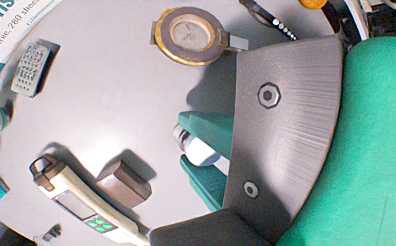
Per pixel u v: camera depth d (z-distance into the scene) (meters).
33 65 0.074
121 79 0.116
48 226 0.102
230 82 0.151
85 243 0.124
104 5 0.093
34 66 0.075
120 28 0.105
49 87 0.093
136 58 0.116
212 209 0.070
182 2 0.116
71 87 0.101
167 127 0.138
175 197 0.156
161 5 0.111
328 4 0.640
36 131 0.093
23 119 0.085
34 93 0.081
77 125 0.109
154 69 0.123
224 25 0.136
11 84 0.074
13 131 0.081
